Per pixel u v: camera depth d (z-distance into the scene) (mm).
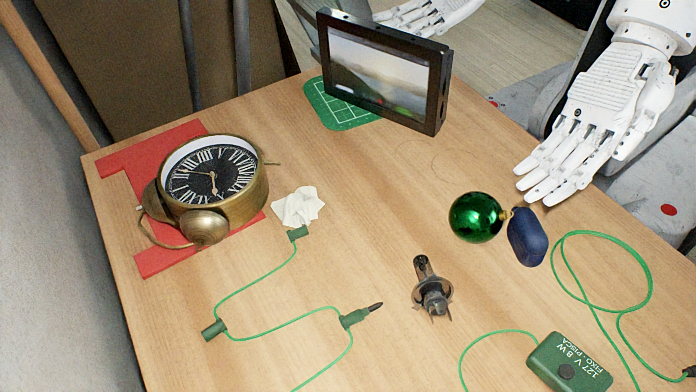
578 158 470
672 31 424
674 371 435
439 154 629
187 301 511
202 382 454
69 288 472
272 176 622
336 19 610
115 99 1247
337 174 617
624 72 449
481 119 668
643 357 445
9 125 527
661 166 1044
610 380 414
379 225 561
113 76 1206
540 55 1968
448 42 2068
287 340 476
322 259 535
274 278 523
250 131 681
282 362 462
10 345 310
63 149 741
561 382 416
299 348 470
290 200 568
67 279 479
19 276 372
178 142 666
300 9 1031
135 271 540
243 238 560
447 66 575
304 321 488
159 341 484
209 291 517
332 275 521
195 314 501
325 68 683
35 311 371
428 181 600
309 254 540
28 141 571
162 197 560
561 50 1981
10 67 653
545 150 504
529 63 1937
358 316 476
